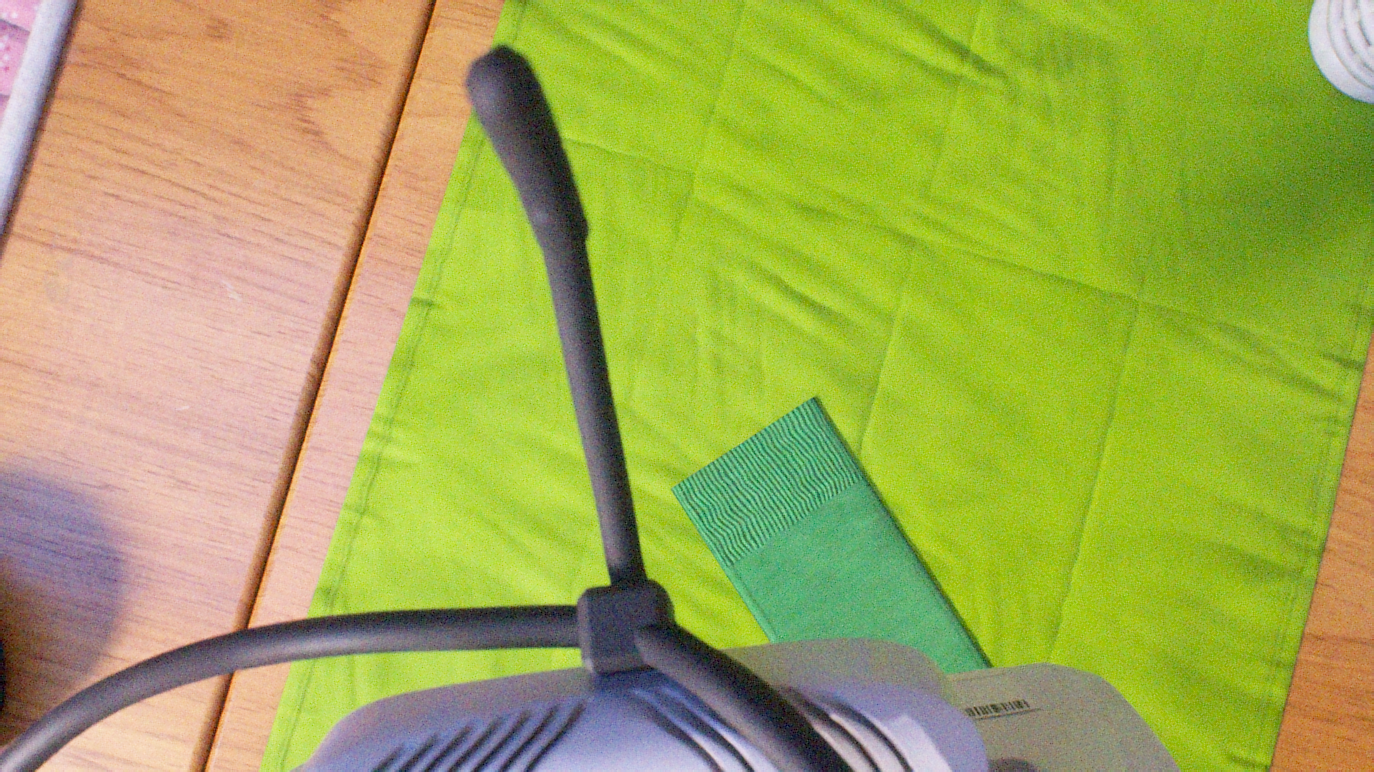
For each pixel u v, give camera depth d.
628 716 0.112
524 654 0.391
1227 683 0.399
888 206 0.403
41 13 0.393
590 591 0.119
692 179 0.401
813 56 0.405
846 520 0.395
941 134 0.405
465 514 0.393
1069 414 0.402
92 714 0.134
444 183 0.399
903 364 0.401
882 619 0.394
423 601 0.391
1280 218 0.408
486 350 0.396
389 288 0.397
